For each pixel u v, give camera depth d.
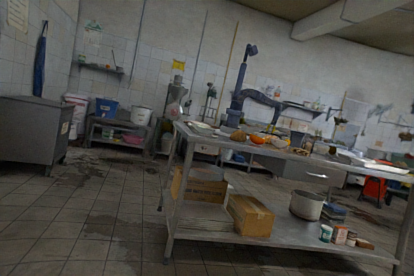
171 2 4.268
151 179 3.026
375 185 4.144
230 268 1.675
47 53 3.108
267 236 1.773
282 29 4.797
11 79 2.459
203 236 1.599
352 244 1.966
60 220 1.800
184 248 1.778
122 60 4.223
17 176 2.371
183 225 1.626
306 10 4.241
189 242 1.866
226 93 4.729
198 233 1.618
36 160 2.424
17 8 2.408
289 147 2.082
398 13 3.934
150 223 2.010
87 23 4.027
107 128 3.957
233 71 4.697
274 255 1.962
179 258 1.657
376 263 2.291
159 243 1.771
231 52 4.608
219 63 4.612
